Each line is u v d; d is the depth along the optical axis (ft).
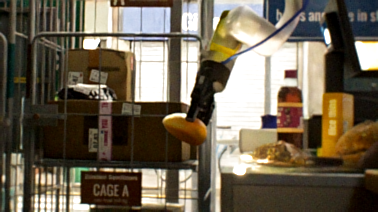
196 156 10.085
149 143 9.177
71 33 9.120
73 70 10.155
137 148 9.191
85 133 9.289
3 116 8.942
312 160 5.200
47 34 9.147
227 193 4.914
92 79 10.111
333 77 8.238
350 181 4.832
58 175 10.712
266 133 7.558
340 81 8.226
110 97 9.587
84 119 9.304
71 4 11.504
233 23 6.352
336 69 8.241
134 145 9.199
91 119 9.293
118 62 10.123
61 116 8.996
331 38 8.095
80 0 11.525
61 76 10.819
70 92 9.484
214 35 6.612
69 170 11.321
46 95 11.329
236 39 6.487
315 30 11.541
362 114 7.957
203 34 9.027
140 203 8.869
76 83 10.124
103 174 8.939
